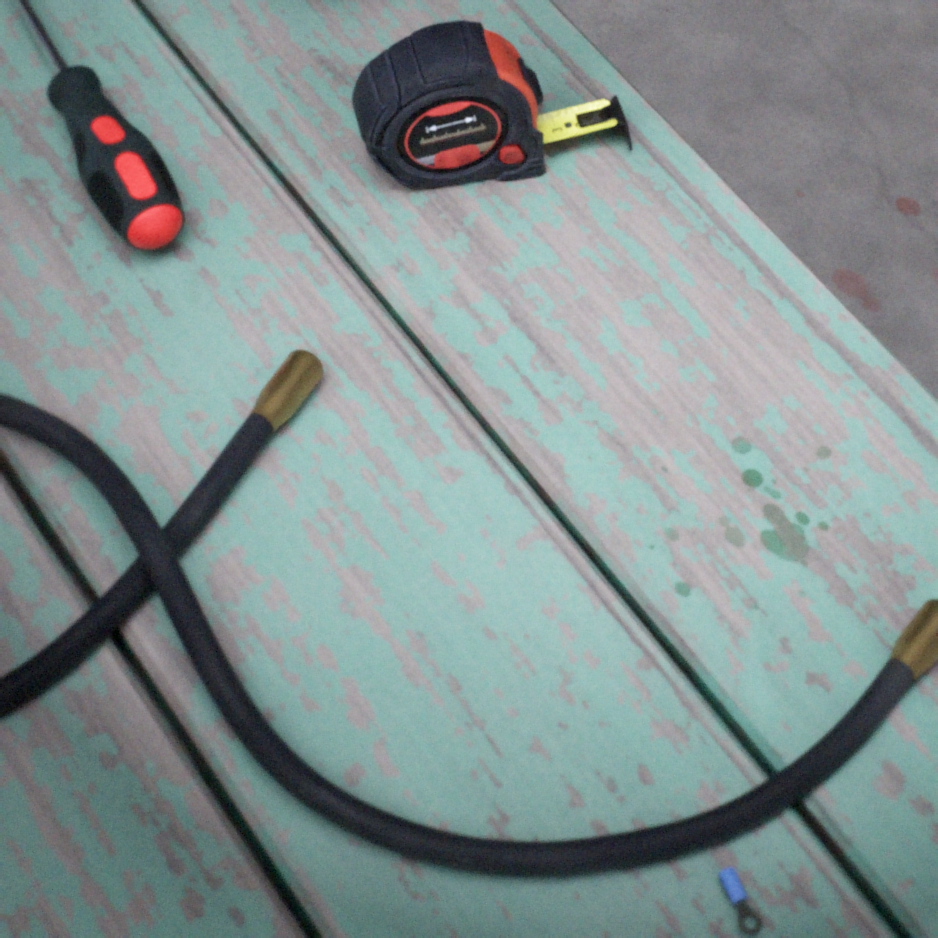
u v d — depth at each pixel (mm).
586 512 854
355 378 886
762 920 755
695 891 760
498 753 787
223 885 748
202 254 920
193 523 825
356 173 955
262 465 856
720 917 755
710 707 808
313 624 814
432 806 772
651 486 864
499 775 782
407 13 1019
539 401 886
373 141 919
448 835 753
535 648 815
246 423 852
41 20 984
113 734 780
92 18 1002
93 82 950
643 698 805
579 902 754
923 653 810
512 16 1023
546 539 845
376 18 1016
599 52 1013
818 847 774
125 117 965
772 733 800
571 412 884
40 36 975
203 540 833
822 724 804
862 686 815
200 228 929
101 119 928
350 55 999
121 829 758
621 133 982
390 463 862
